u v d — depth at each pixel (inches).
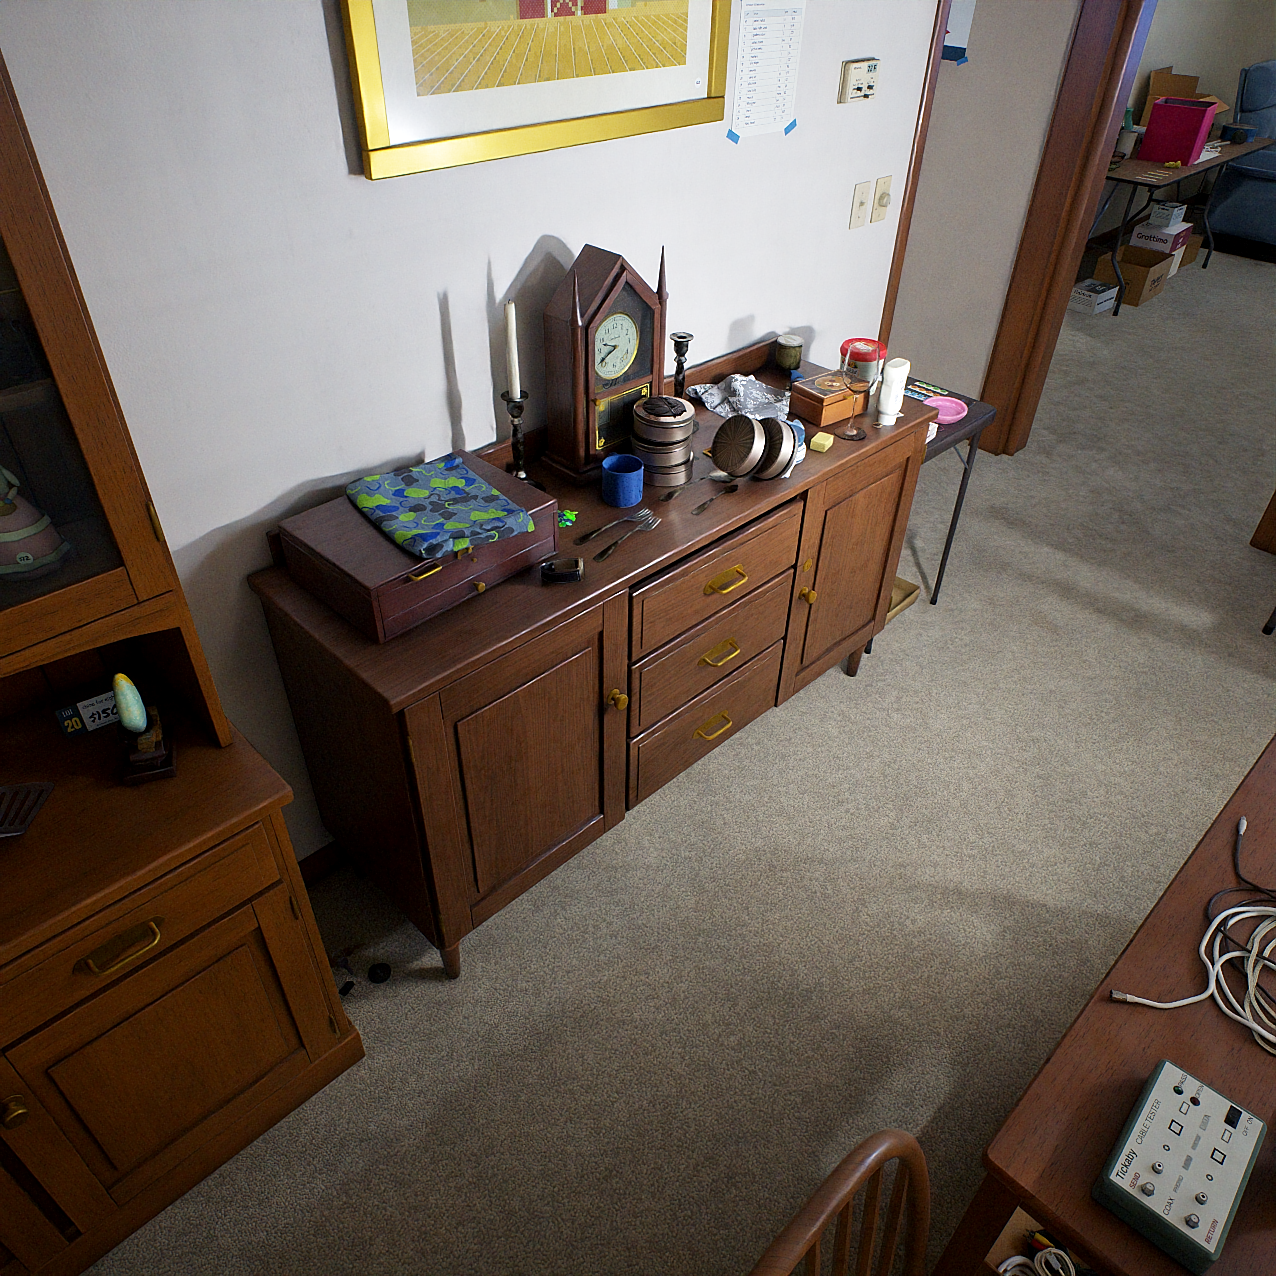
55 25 46.75
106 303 53.91
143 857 51.02
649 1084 73.31
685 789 97.64
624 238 79.14
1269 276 239.09
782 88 84.18
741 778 98.95
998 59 134.45
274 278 60.02
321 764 75.98
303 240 60.23
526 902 86.27
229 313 59.02
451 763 64.69
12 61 46.22
